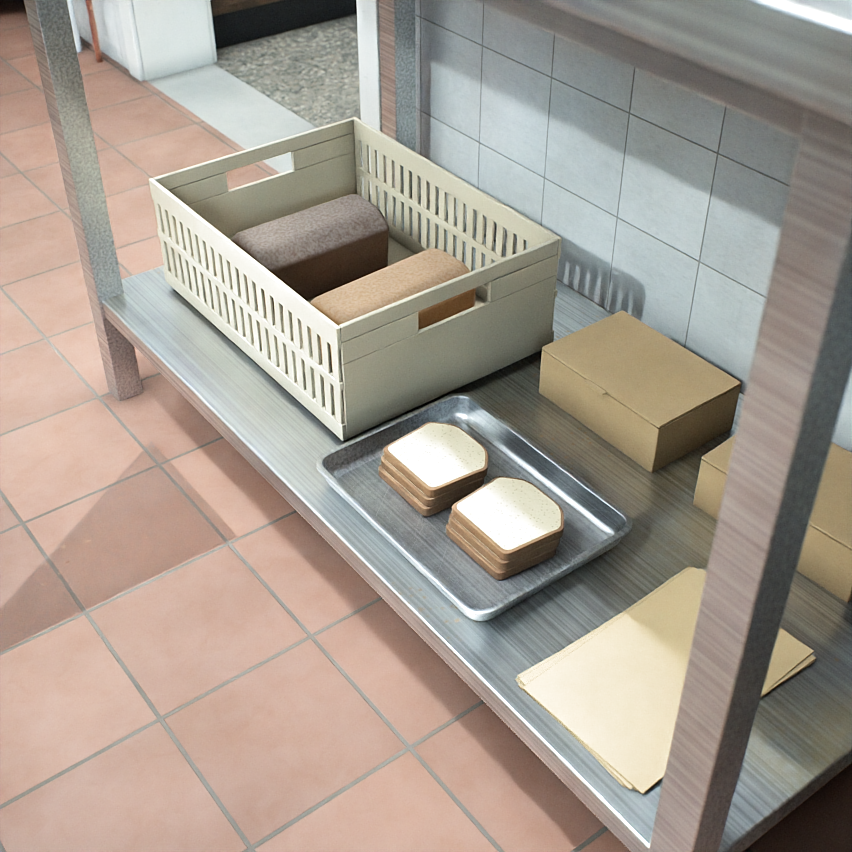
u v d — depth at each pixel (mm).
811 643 1155
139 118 2578
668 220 1518
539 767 1253
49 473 1635
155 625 1413
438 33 1763
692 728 851
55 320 1941
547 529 1226
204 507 1578
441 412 1422
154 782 1240
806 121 571
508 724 1109
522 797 1224
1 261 2093
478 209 1563
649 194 1529
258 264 1402
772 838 1187
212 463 1651
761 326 645
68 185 1560
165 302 1651
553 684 1107
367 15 1880
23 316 1951
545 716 1086
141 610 1432
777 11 502
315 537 1532
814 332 617
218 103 2642
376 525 1248
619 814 1005
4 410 1749
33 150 2450
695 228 1485
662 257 1554
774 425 666
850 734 1070
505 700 1100
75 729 1294
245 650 1381
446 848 1178
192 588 1460
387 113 1830
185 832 1193
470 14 1686
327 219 1616
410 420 1397
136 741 1281
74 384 1800
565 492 1320
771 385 656
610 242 1626
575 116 1587
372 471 1357
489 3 743
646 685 1106
